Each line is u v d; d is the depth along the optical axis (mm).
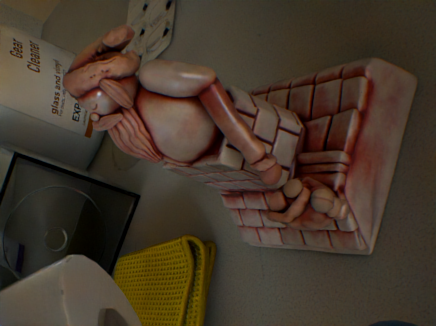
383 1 276
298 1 329
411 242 232
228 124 238
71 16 654
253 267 304
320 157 245
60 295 56
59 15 692
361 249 243
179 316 321
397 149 245
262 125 250
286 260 286
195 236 325
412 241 232
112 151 478
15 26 719
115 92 236
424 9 255
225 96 238
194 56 408
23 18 726
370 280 243
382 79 241
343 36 292
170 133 246
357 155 239
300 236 269
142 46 479
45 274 59
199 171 268
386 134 243
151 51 462
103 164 486
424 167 236
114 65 237
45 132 480
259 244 300
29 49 498
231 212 302
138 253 372
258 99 255
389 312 232
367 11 283
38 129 478
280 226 275
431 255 223
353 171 239
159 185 403
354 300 247
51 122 478
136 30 488
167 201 389
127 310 67
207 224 346
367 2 285
